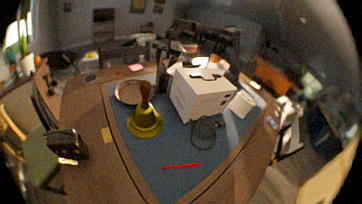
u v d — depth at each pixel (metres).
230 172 0.306
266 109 0.673
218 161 0.335
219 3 3.699
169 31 0.385
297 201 0.481
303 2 0.492
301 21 1.036
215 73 0.494
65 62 1.075
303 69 4.710
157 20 3.972
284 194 0.679
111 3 2.447
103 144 0.287
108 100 0.424
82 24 2.278
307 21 0.832
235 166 0.326
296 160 1.126
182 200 0.223
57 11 1.282
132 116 0.372
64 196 0.353
